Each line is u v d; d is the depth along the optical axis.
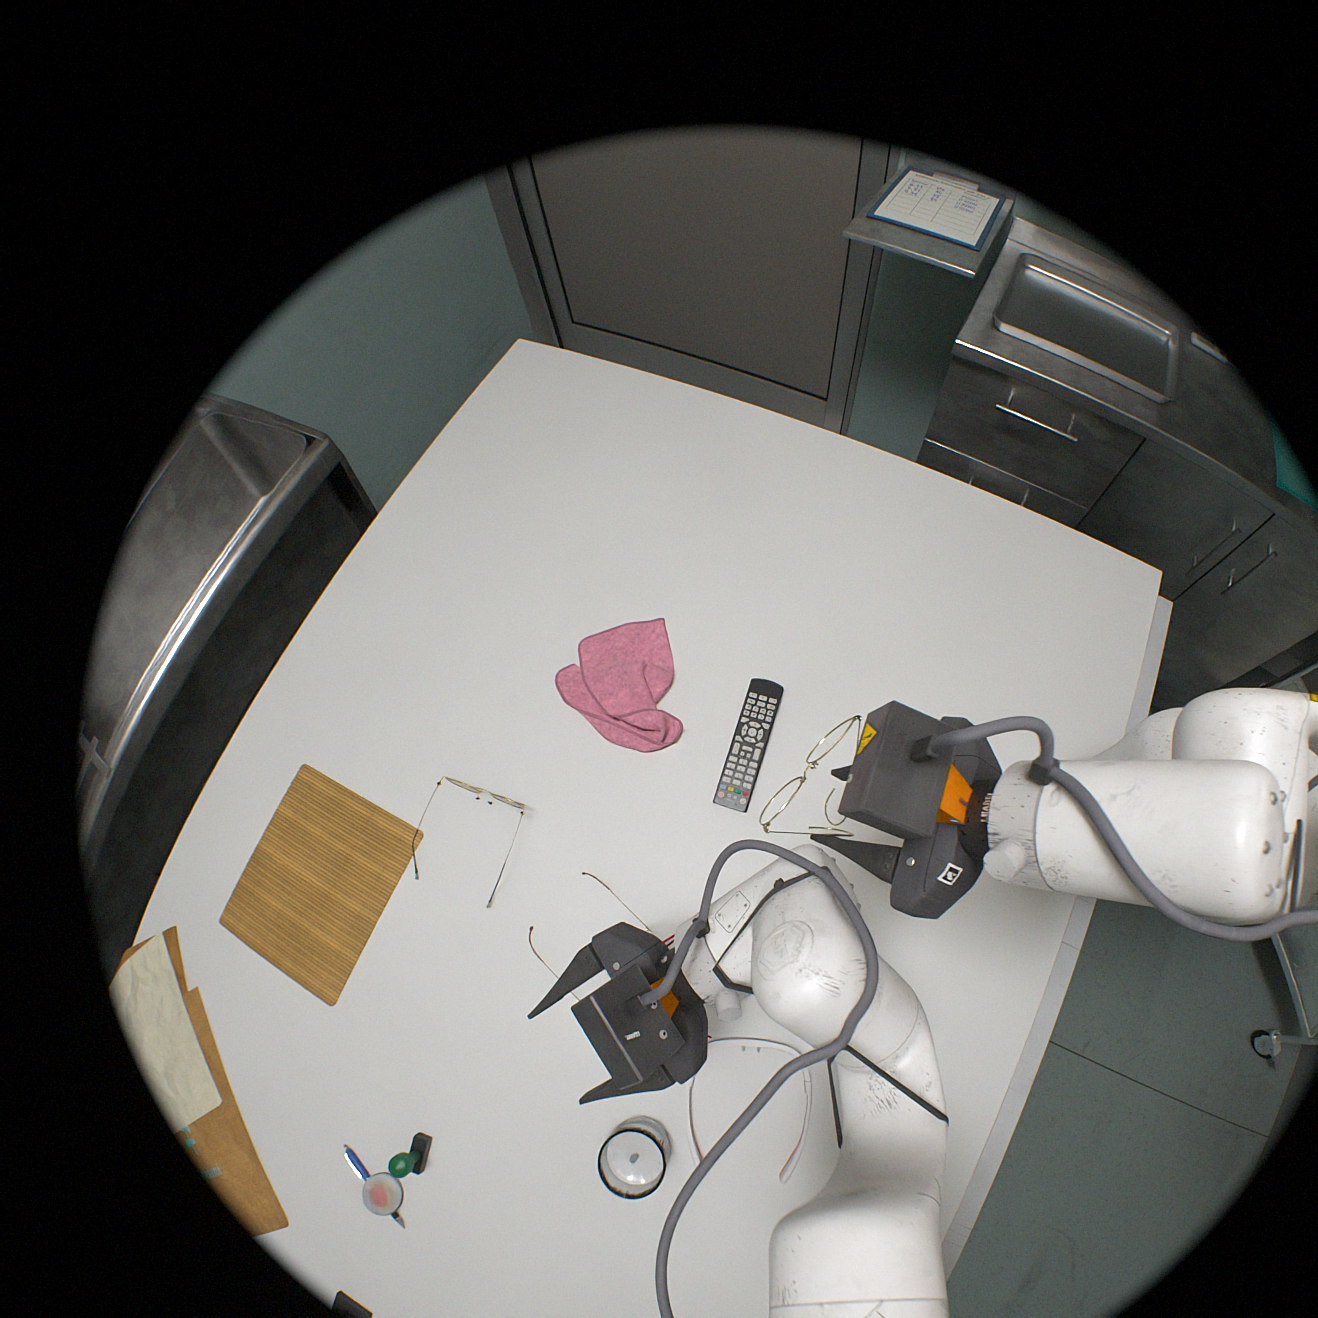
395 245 1.269
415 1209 0.683
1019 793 0.305
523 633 0.880
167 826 1.000
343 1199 0.685
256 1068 0.728
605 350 2.048
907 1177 0.282
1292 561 0.961
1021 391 0.993
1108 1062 1.467
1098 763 0.287
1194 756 0.292
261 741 0.849
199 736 1.000
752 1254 0.666
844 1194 0.269
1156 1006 1.497
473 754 0.834
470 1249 0.670
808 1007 0.316
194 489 1.055
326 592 0.912
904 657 0.854
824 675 0.850
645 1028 0.379
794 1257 0.234
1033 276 0.998
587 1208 0.683
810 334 1.651
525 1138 0.706
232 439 1.065
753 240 1.435
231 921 0.778
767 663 0.857
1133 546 1.170
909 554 0.897
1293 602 1.040
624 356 2.040
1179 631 1.307
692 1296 0.654
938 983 0.741
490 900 0.771
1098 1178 1.391
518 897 0.782
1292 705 0.260
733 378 1.929
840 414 1.870
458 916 0.777
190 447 0.994
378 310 1.364
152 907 0.787
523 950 0.765
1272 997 1.483
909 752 0.312
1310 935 1.295
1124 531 1.150
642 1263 0.665
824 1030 0.329
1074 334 0.952
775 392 1.907
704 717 0.839
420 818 0.812
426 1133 0.708
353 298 1.269
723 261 1.535
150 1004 0.746
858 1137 0.347
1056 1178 1.398
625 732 0.816
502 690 0.857
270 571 0.995
